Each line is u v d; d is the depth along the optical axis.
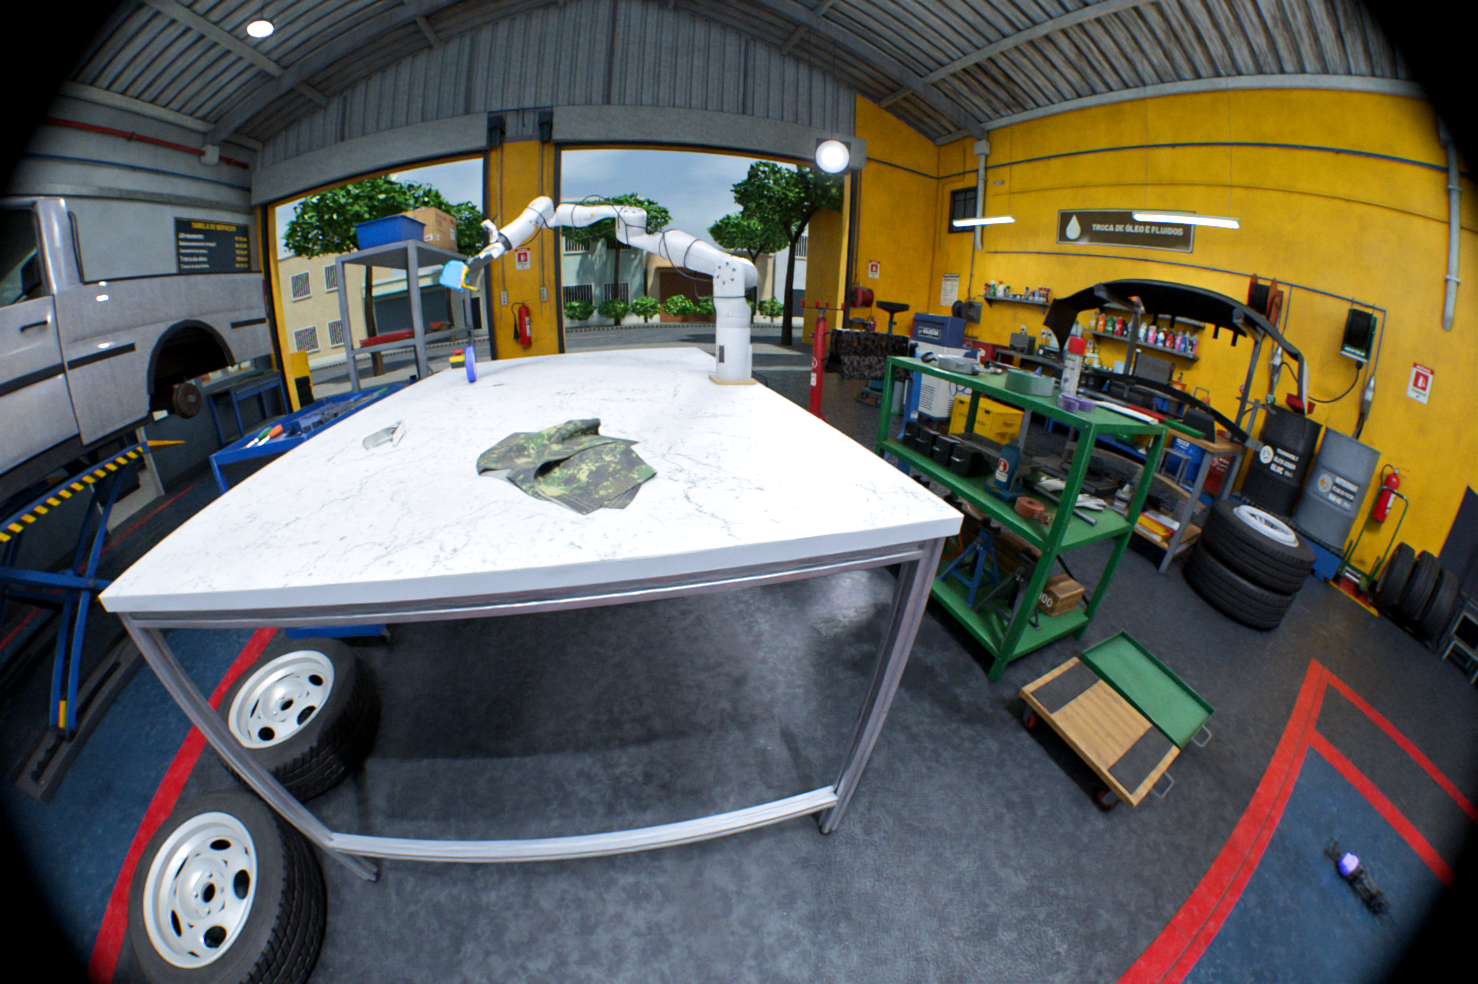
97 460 0.668
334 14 1.641
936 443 1.640
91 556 0.605
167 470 2.381
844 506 0.496
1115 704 1.001
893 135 5.591
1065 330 2.626
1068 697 1.055
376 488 0.507
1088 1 1.685
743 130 4.865
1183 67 1.676
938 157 5.928
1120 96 2.614
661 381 1.180
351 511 0.442
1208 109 1.788
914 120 5.459
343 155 3.293
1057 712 1.015
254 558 0.326
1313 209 1.265
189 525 0.369
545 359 1.726
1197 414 1.637
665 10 3.902
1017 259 5.105
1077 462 0.950
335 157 3.253
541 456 0.615
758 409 0.901
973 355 3.714
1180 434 1.664
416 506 0.462
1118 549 1.260
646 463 0.568
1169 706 0.969
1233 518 1.445
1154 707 0.981
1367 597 1.258
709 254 1.086
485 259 1.024
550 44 3.765
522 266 5.173
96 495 0.702
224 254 2.808
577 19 3.680
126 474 2.237
